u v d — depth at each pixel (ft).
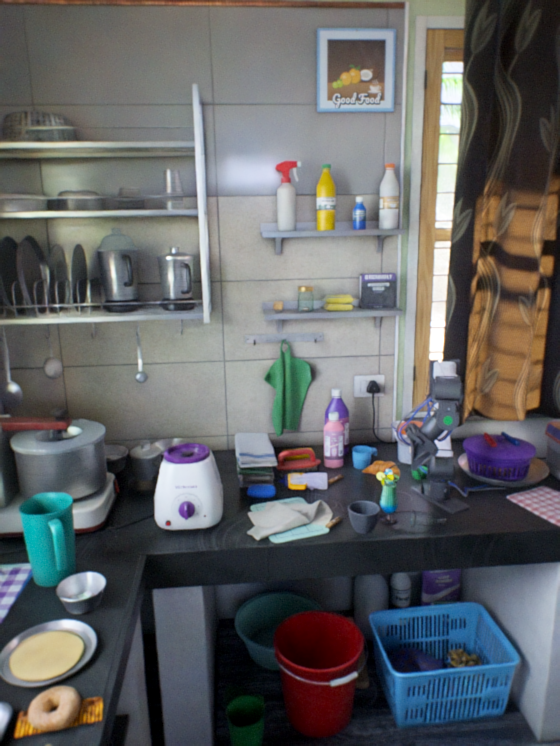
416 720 6.393
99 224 6.824
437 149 6.961
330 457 6.982
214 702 6.862
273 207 6.943
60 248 6.531
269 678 7.162
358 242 7.129
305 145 6.805
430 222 7.163
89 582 4.671
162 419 7.462
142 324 7.148
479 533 5.474
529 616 6.381
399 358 7.560
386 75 6.658
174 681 5.697
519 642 6.634
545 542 5.553
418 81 6.753
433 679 6.204
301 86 6.648
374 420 7.606
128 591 4.701
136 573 4.943
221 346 7.297
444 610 7.221
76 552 5.282
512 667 6.287
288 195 6.628
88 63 6.408
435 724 6.453
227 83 6.575
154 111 6.581
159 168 6.731
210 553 5.281
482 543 5.497
